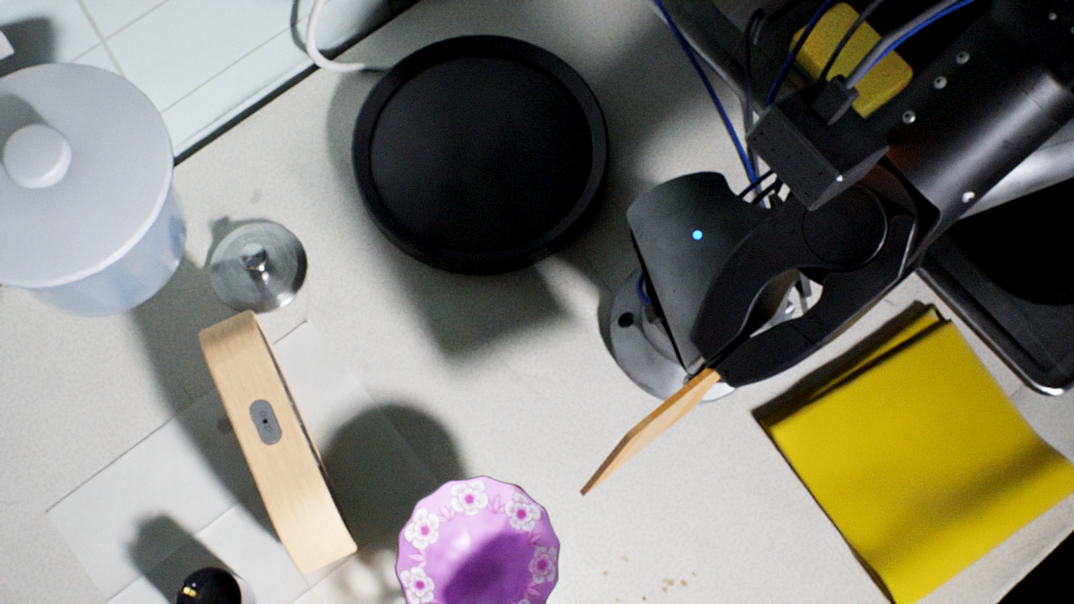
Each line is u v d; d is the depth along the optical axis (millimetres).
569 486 812
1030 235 1070
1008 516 785
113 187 626
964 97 574
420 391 836
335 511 732
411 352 845
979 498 791
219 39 836
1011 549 796
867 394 822
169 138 641
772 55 1135
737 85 914
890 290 638
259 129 907
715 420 828
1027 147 581
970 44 579
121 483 813
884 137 595
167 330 852
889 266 586
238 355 759
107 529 802
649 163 896
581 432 825
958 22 1147
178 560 795
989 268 1059
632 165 895
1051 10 551
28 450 822
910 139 586
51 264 612
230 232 878
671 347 797
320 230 878
